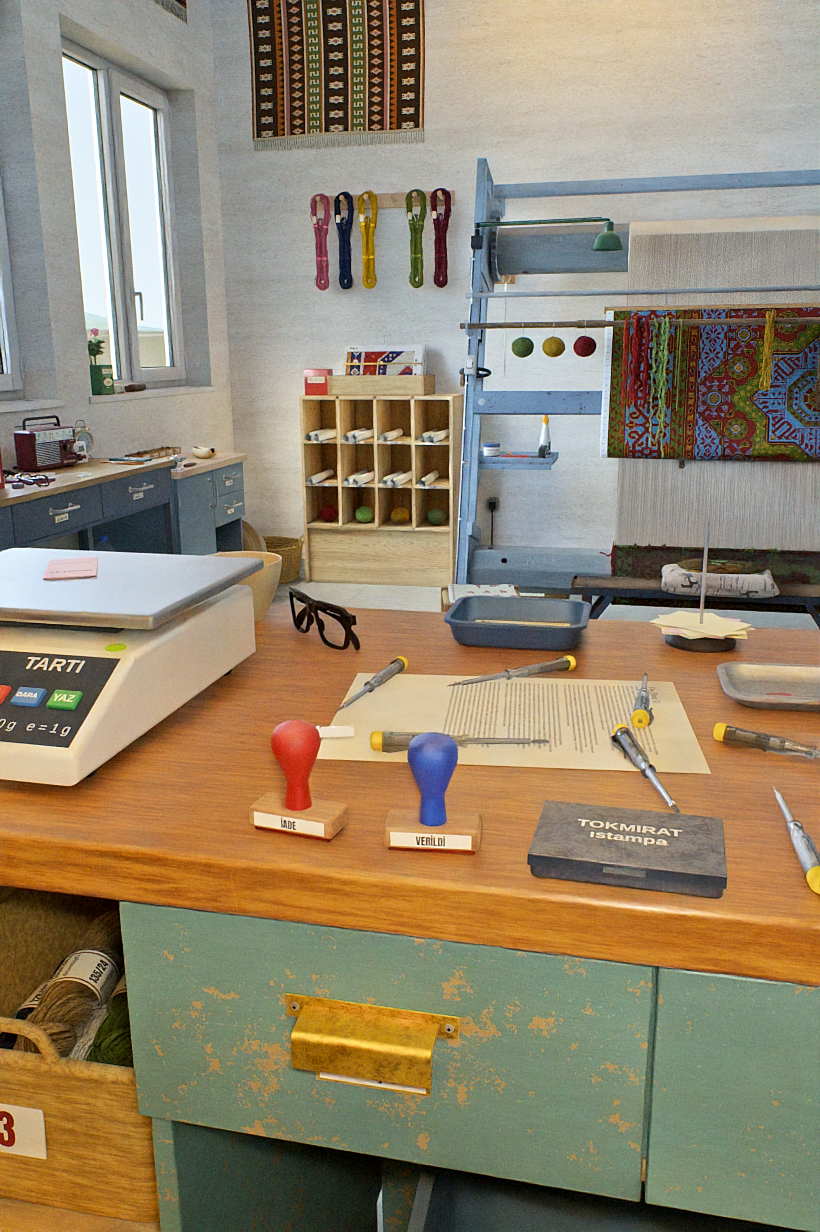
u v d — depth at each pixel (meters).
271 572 1.130
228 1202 0.825
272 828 0.646
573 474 5.198
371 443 5.093
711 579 3.791
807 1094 0.573
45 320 3.828
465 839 0.613
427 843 0.617
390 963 0.614
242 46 5.042
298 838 0.642
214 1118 0.677
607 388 4.250
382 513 5.263
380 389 5.028
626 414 4.230
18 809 0.687
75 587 0.859
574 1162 0.620
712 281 4.274
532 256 4.505
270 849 0.628
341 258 5.124
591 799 0.693
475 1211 1.147
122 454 4.398
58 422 3.658
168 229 5.005
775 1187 0.592
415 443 5.041
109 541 4.170
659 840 0.599
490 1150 0.632
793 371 4.093
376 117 4.975
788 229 4.242
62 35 4.055
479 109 4.864
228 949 0.640
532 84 4.784
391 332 5.229
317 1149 1.069
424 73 4.876
